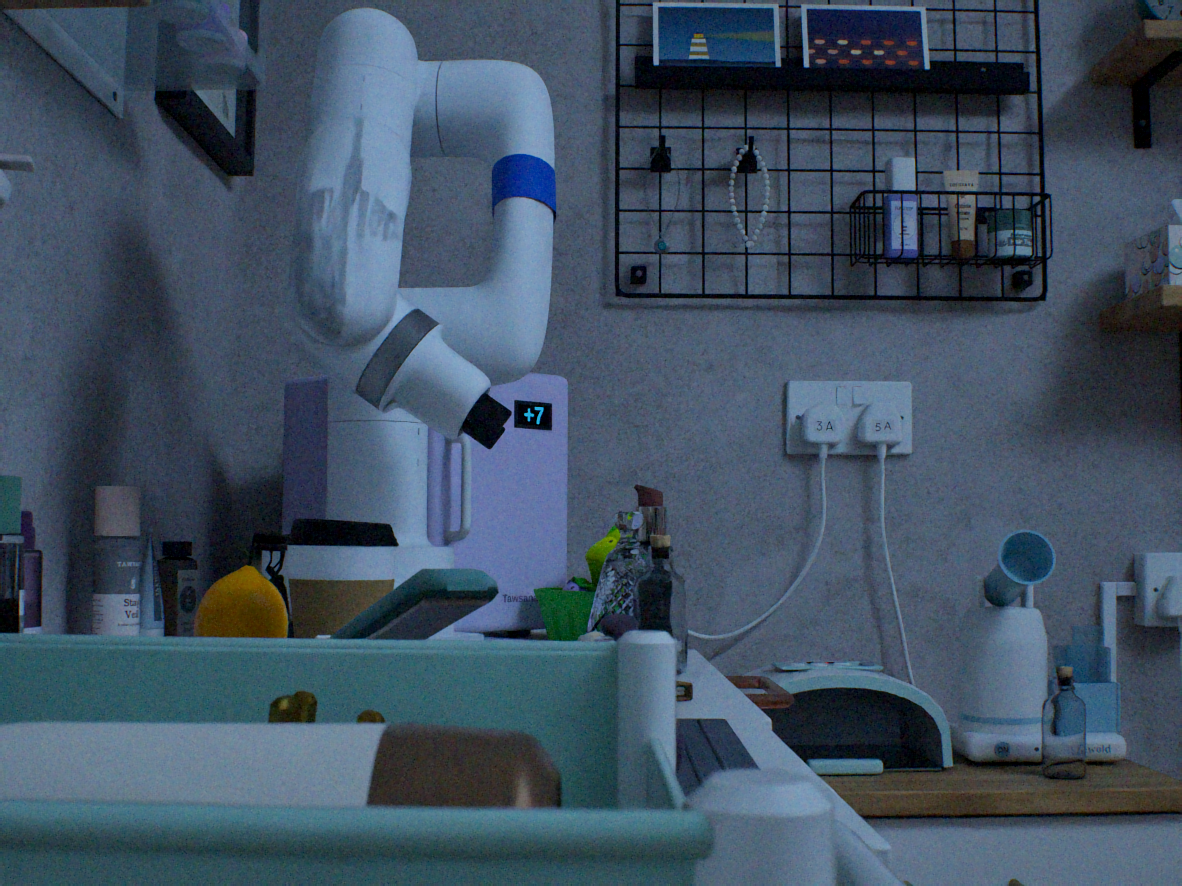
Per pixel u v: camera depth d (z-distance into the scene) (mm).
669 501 1692
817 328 1705
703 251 1693
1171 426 1698
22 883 167
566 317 1706
